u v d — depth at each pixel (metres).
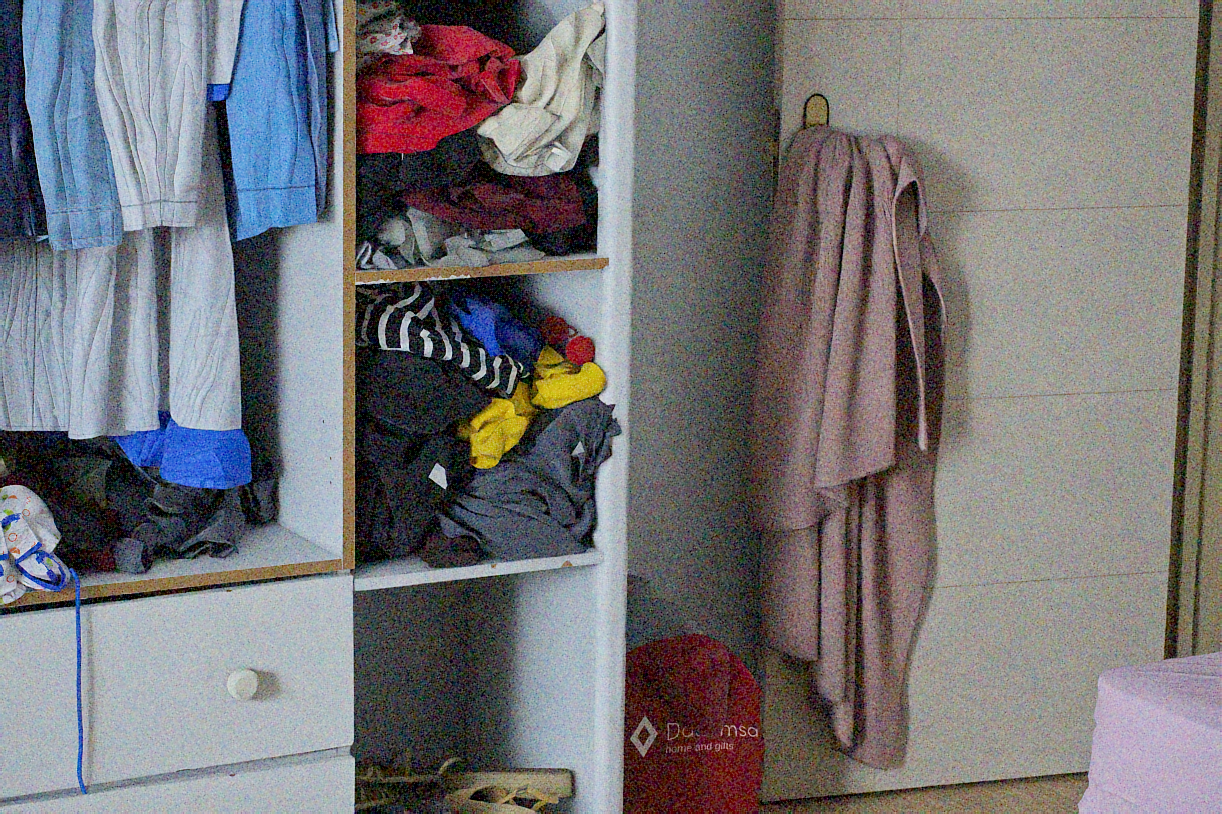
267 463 4.099
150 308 3.893
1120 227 4.745
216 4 3.741
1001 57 4.623
